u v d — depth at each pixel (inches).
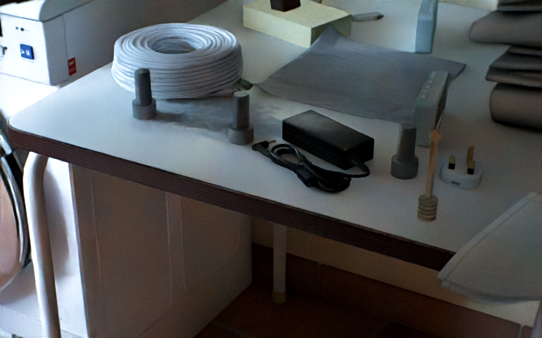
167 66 52.16
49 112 52.23
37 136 50.08
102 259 66.10
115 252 67.19
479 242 40.73
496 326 77.99
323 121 48.66
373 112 52.00
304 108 52.62
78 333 67.62
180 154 48.19
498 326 77.89
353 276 82.87
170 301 75.28
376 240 42.52
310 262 84.53
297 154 46.92
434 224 42.69
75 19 57.15
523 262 39.01
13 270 64.30
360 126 50.78
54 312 57.58
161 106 52.71
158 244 71.62
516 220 42.35
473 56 58.70
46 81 56.86
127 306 70.34
